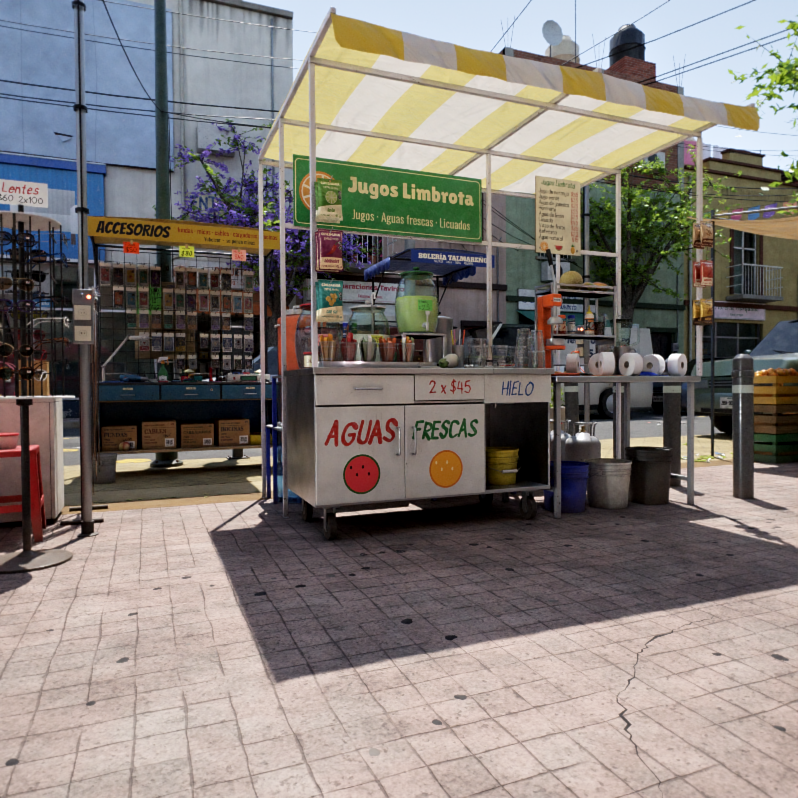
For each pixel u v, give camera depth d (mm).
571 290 3910
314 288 2843
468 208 3886
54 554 2670
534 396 3310
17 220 2583
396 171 3703
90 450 3104
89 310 3029
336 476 2906
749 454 3954
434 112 3456
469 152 4067
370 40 2523
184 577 2397
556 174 4455
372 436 2969
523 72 2799
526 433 3553
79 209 3050
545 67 2856
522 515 3434
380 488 2988
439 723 1345
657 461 3761
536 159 4077
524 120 3557
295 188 3478
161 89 5783
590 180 4595
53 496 3365
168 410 5681
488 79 3061
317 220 2809
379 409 2981
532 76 2813
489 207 3951
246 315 5891
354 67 2892
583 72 2942
